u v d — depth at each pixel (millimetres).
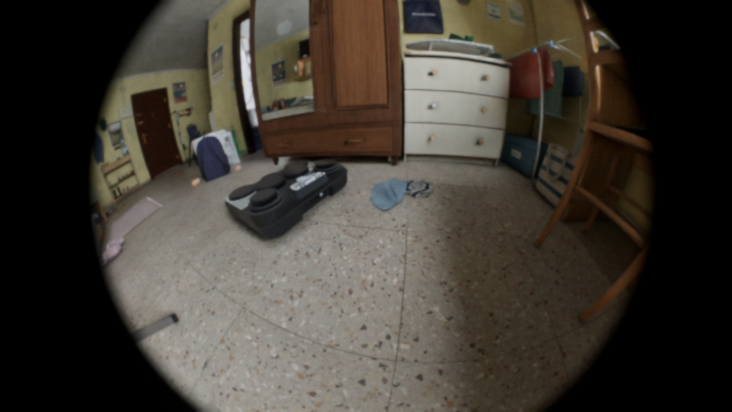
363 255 475
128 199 938
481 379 143
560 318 173
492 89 847
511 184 830
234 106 1734
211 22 1060
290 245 512
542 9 473
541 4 446
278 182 644
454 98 945
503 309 264
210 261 404
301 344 240
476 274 372
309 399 136
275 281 381
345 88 932
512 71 831
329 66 880
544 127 1021
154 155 1780
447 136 1077
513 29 800
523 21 707
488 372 151
